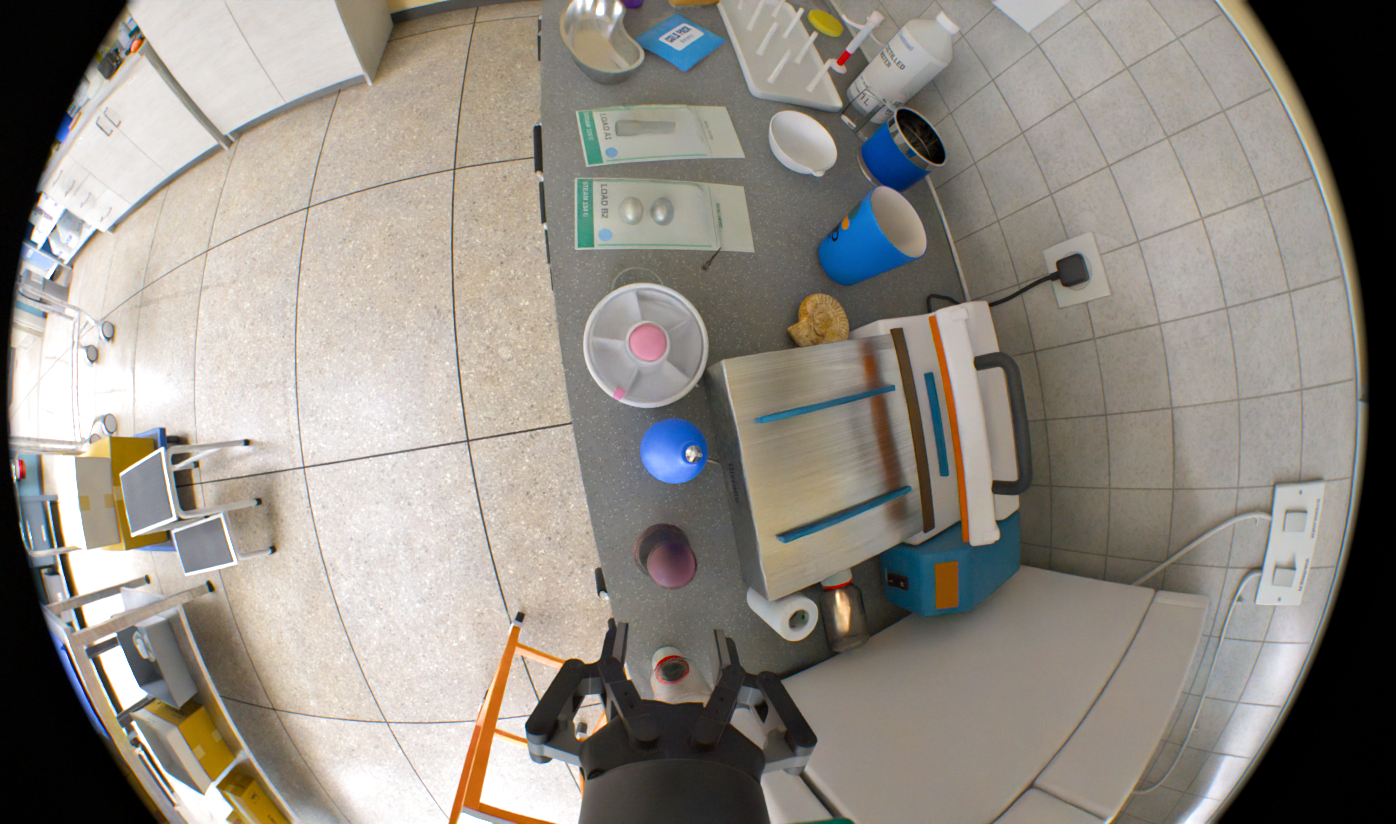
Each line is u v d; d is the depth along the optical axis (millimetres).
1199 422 198
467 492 1112
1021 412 268
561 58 401
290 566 878
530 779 1003
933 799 154
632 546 367
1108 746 101
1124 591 246
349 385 1030
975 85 395
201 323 814
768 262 440
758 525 327
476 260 1190
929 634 366
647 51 436
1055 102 289
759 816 88
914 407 388
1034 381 443
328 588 918
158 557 585
